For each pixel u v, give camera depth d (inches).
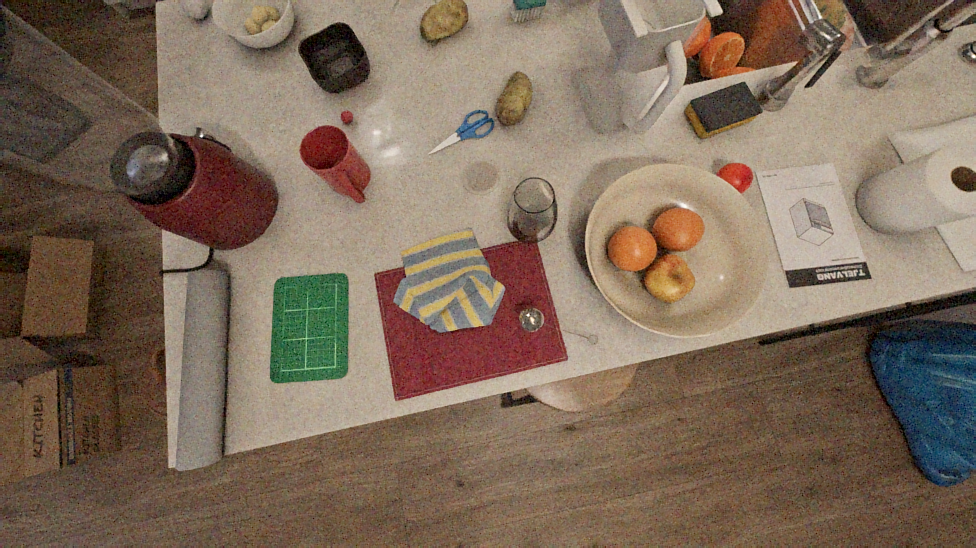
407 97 26.07
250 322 23.03
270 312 23.13
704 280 21.94
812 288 22.41
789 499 51.72
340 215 24.35
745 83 24.12
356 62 26.26
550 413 55.07
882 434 53.10
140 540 53.16
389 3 27.83
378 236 23.96
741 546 50.70
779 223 23.24
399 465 54.20
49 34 72.66
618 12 17.99
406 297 22.73
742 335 21.96
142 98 68.89
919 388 47.57
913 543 50.16
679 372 55.73
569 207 23.98
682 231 20.51
